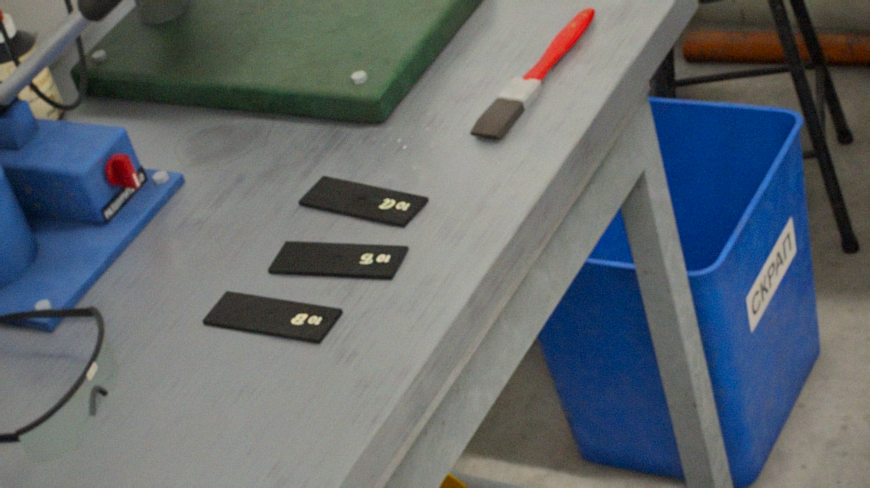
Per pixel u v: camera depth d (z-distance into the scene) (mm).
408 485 1616
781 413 2635
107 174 1769
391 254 1650
